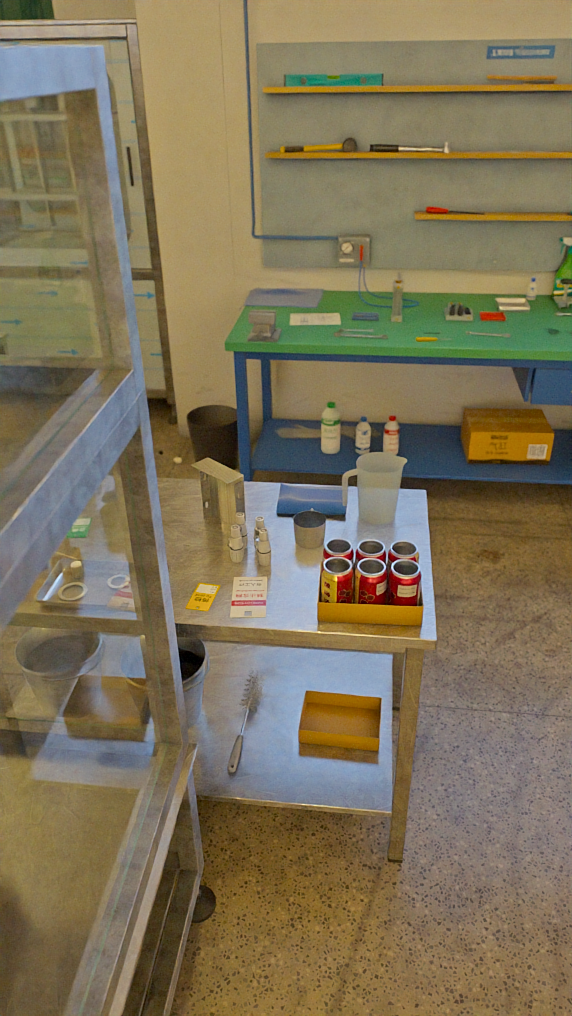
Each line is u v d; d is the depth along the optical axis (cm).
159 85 318.2
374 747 198.0
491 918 180.4
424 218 318.1
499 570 299.4
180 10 303.2
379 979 168.9
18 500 77.8
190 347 377.9
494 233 329.1
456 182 320.3
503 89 290.5
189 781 158.5
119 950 116.4
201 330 372.5
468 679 248.3
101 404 98.6
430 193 323.7
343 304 333.1
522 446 332.1
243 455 321.4
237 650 232.7
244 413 311.0
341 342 290.4
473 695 242.2
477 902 183.8
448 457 343.8
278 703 213.7
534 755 221.5
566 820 202.8
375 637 151.9
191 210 343.2
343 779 191.3
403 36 299.1
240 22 303.0
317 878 189.6
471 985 167.6
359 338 294.1
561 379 289.7
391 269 346.6
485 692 243.2
